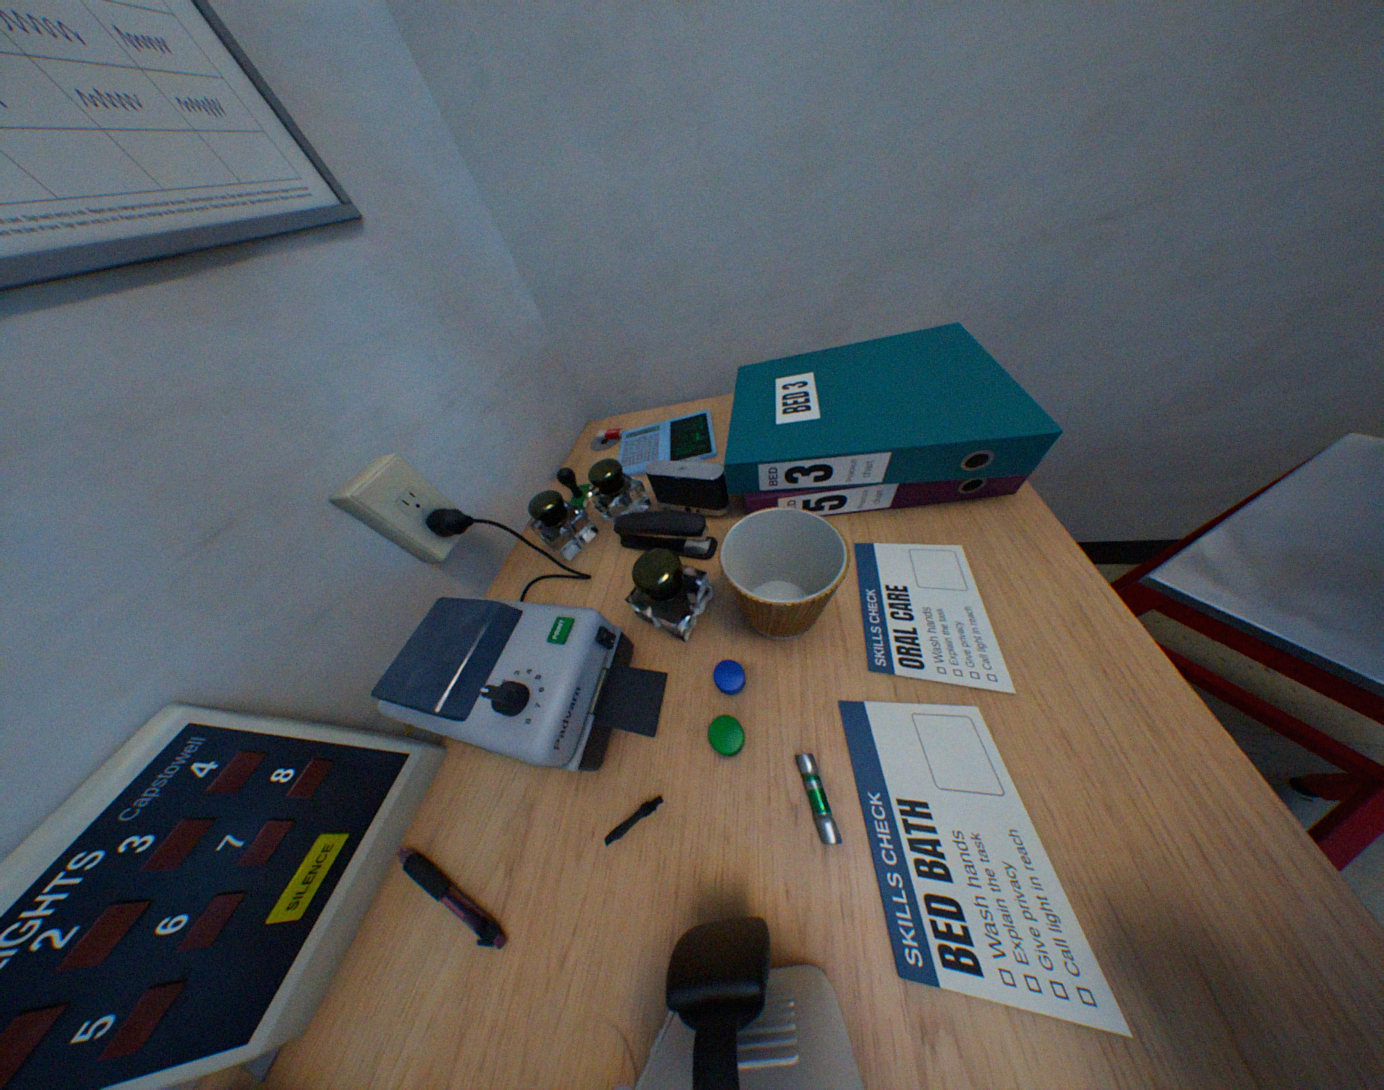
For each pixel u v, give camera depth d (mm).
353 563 340
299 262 309
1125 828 190
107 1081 176
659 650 347
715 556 407
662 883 231
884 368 395
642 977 206
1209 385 552
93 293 213
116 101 221
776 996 159
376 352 368
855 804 229
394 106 395
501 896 252
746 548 310
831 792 237
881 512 379
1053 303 503
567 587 446
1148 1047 150
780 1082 115
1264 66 332
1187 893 172
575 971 216
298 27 314
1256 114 353
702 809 251
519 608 303
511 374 564
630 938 219
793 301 557
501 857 269
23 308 192
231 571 263
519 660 265
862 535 366
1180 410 589
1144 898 174
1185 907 169
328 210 326
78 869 183
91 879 185
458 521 369
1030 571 293
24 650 189
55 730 197
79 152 209
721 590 373
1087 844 191
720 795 254
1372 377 509
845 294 537
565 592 441
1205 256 439
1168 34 327
